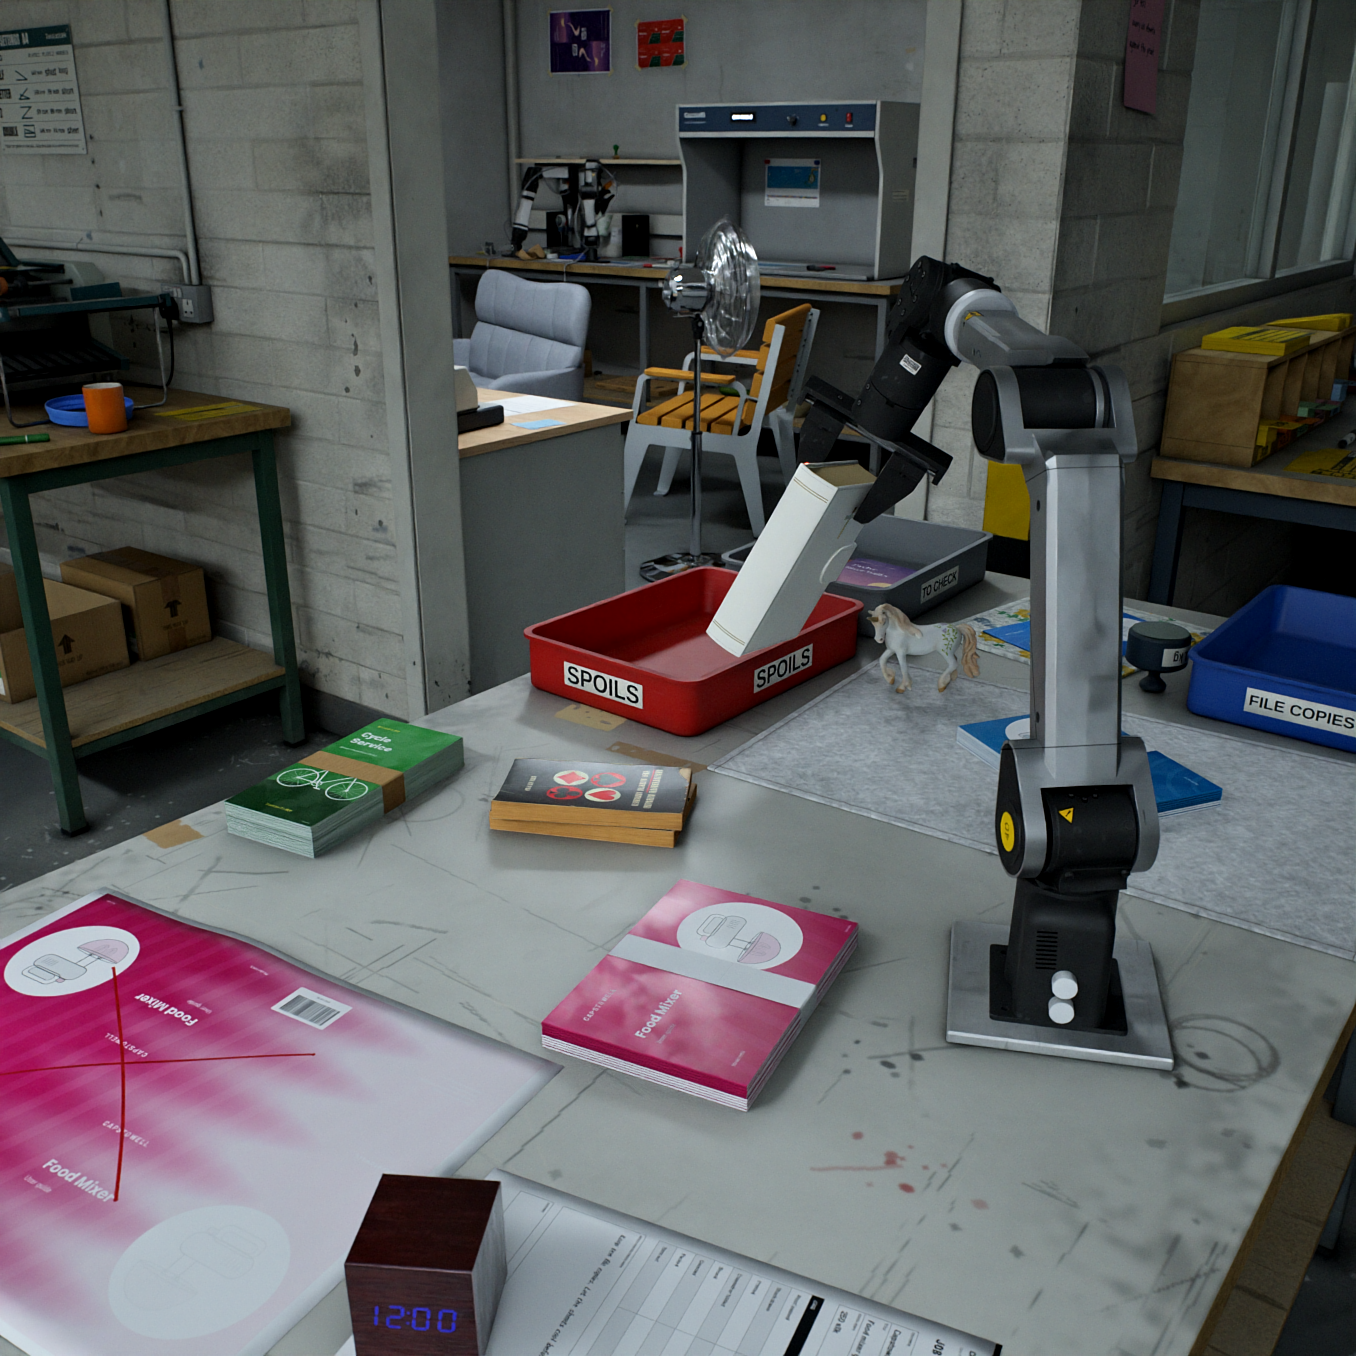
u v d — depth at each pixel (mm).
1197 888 1074
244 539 3436
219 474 3420
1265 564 3550
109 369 3106
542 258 7087
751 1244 723
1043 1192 760
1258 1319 1451
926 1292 692
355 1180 765
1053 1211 746
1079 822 863
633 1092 840
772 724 1386
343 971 962
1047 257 1985
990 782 1255
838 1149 793
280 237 3010
